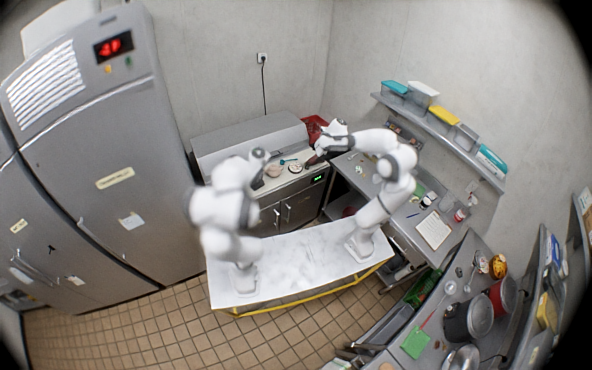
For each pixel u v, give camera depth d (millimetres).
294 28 1450
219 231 514
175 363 998
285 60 1635
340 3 1352
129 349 959
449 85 933
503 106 624
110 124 528
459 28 665
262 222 1510
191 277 1639
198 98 1450
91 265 790
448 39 778
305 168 1445
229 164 572
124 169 662
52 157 406
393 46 1177
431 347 541
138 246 956
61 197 501
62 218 545
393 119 1478
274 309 1381
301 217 1848
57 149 412
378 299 1504
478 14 488
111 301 1109
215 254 510
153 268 1161
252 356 1159
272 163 1492
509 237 713
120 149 606
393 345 607
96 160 557
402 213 1179
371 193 1306
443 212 1166
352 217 1283
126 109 539
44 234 477
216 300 878
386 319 1178
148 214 873
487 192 881
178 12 926
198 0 937
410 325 665
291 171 1417
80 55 323
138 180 734
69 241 614
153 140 677
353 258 1071
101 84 435
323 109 2252
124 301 1309
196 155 1294
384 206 775
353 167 1493
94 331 937
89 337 855
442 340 549
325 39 1672
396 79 1298
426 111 1160
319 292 1599
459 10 588
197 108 1498
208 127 1673
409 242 1054
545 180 414
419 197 1271
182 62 1190
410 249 1062
